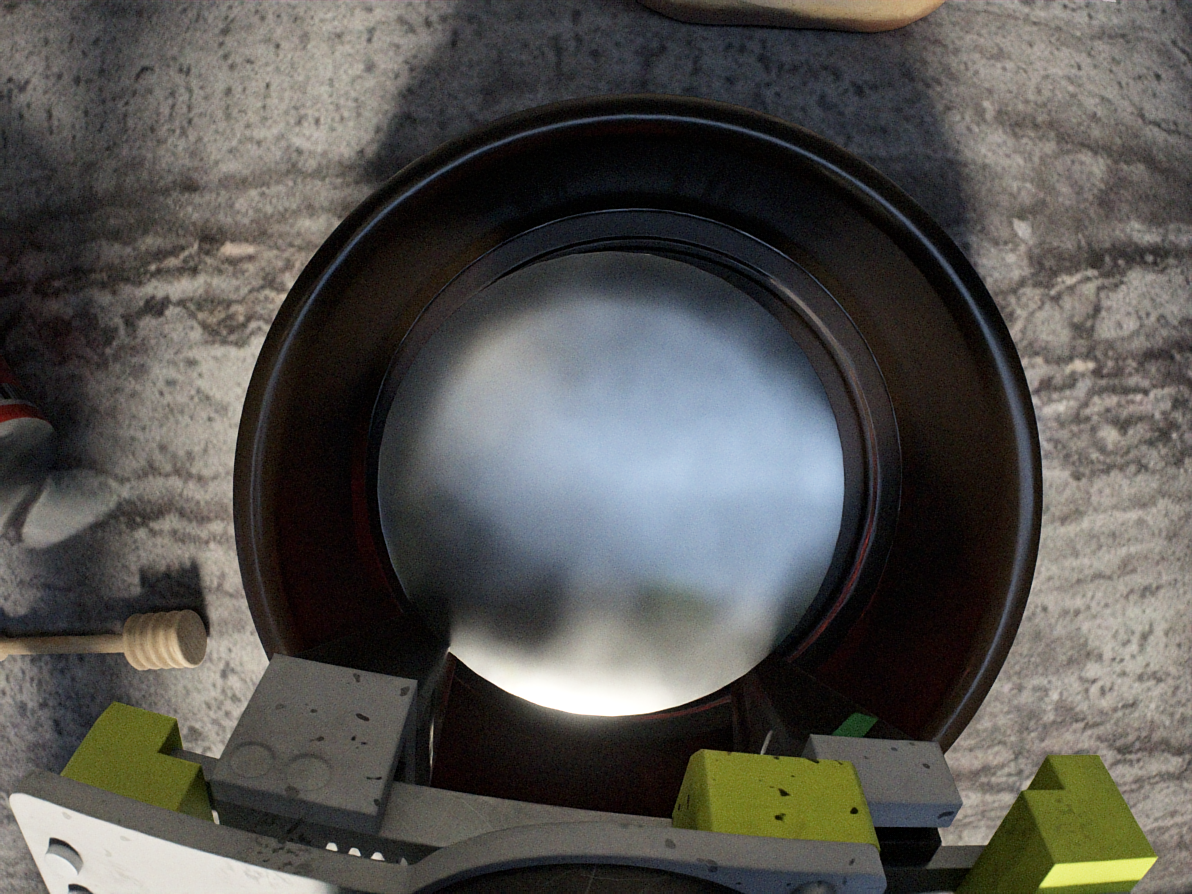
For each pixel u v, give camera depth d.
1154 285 0.254
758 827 0.090
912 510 0.255
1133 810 0.274
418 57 0.250
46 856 0.087
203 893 0.090
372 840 0.096
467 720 0.252
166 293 0.258
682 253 0.254
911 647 0.226
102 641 0.258
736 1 0.220
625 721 0.269
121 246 0.257
